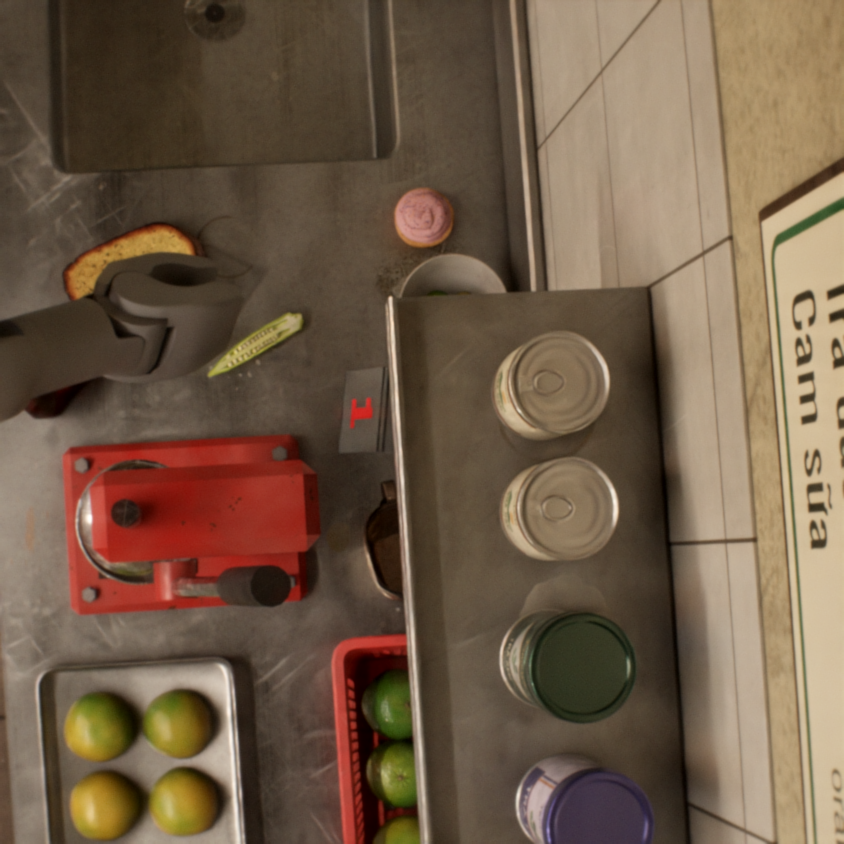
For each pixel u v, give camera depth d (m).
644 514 1.362
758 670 1.162
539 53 1.745
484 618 1.340
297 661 1.819
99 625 1.794
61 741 1.776
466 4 1.896
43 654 1.785
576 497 1.278
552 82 1.693
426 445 1.344
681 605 1.344
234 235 1.844
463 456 1.347
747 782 1.197
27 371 1.345
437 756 1.327
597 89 1.514
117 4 2.050
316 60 2.076
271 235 1.849
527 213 1.777
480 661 1.337
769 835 1.154
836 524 0.966
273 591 1.124
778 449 1.060
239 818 1.792
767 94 1.087
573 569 1.352
